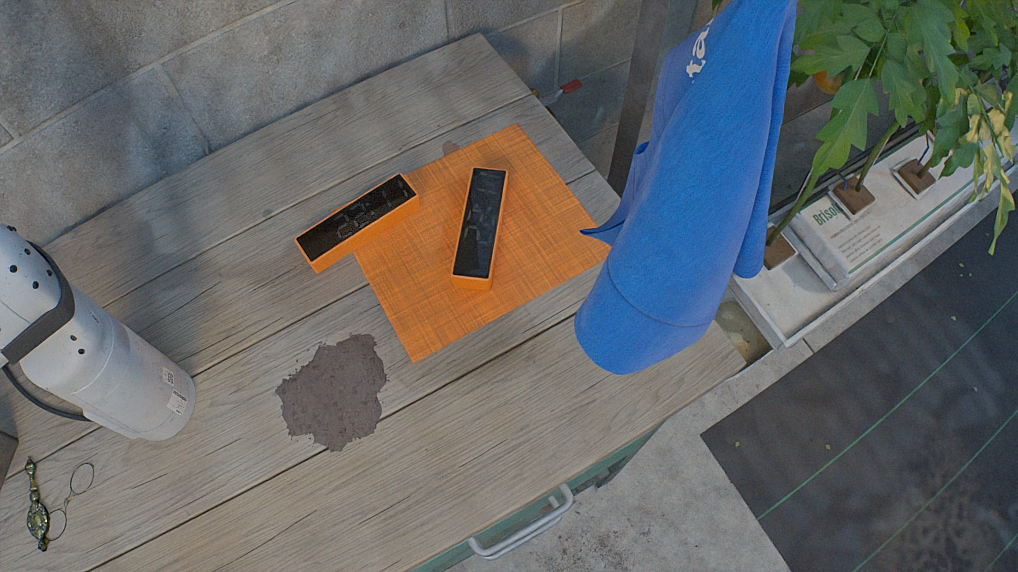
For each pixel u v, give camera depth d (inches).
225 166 31.57
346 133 32.15
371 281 28.18
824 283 51.25
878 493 53.90
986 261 64.58
